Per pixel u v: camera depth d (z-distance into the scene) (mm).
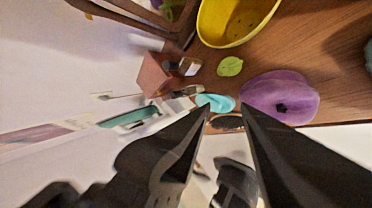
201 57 227
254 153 52
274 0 106
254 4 131
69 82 296
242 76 188
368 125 131
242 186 275
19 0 131
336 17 104
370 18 94
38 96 294
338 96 126
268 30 140
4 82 217
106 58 274
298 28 123
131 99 653
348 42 106
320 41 117
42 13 150
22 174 739
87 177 895
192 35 204
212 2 129
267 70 160
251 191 270
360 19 97
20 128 406
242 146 285
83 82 321
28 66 209
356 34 101
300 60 133
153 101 523
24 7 138
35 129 468
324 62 121
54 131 588
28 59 197
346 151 155
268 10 119
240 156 307
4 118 317
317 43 119
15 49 175
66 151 915
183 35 215
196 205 1170
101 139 1098
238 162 320
